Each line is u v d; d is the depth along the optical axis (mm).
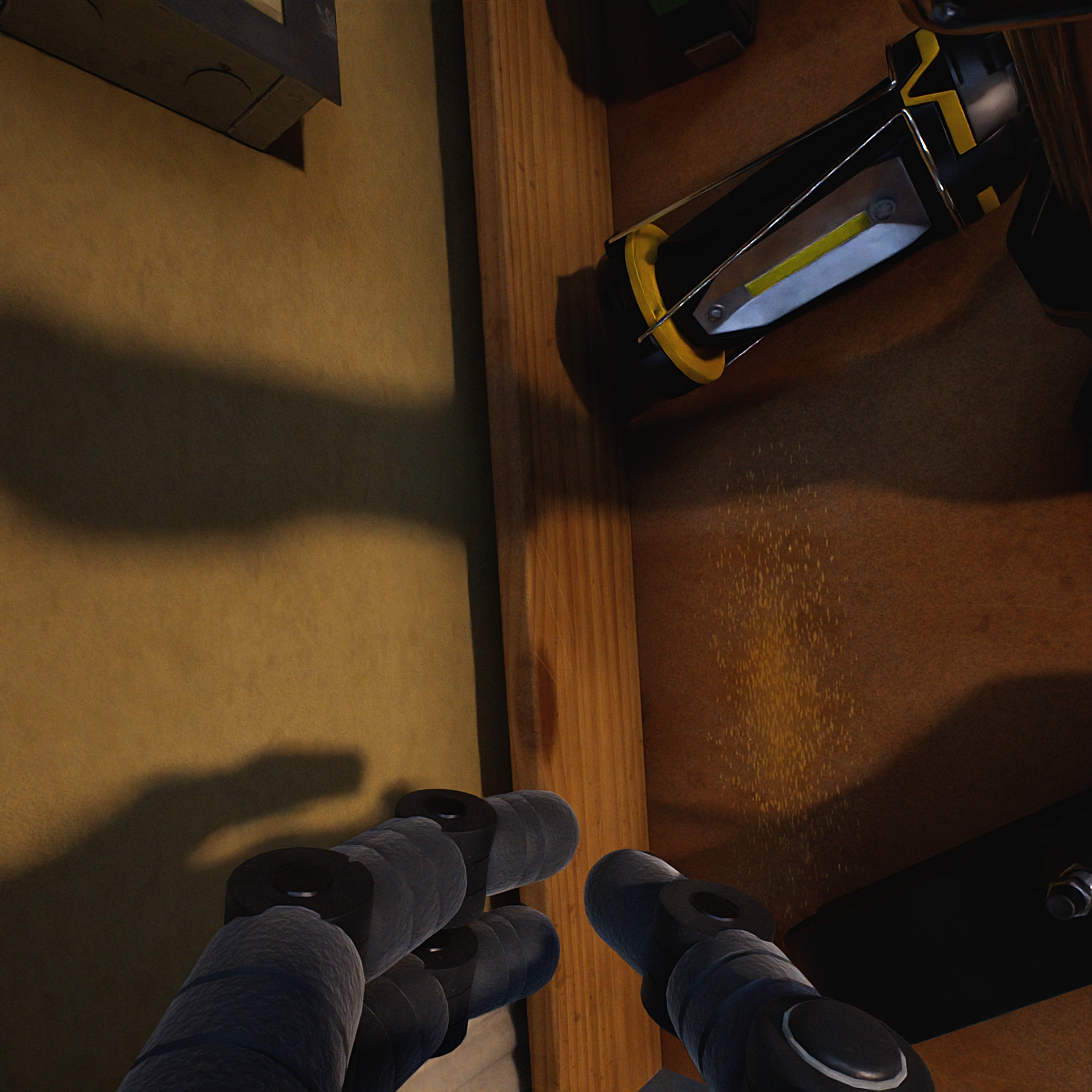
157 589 253
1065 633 269
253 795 278
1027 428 272
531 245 328
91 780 237
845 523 316
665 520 372
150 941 249
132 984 244
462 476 363
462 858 147
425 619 343
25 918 222
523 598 325
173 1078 80
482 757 369
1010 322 273
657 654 380
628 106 369
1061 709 271
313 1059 90
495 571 379
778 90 321
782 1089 113
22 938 222
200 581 264
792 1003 128
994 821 288
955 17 56
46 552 229
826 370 317
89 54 233
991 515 281
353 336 316
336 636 306
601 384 366
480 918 176
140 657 249
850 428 312
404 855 136
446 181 359
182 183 263
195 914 260
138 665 248
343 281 313
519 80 325
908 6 55
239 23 229
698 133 346
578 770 345
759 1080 118
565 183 348
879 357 303
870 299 303
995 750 286
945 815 299
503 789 379
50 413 230
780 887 346
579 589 349
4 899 218
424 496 344
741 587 348
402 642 332
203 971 99
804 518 327
